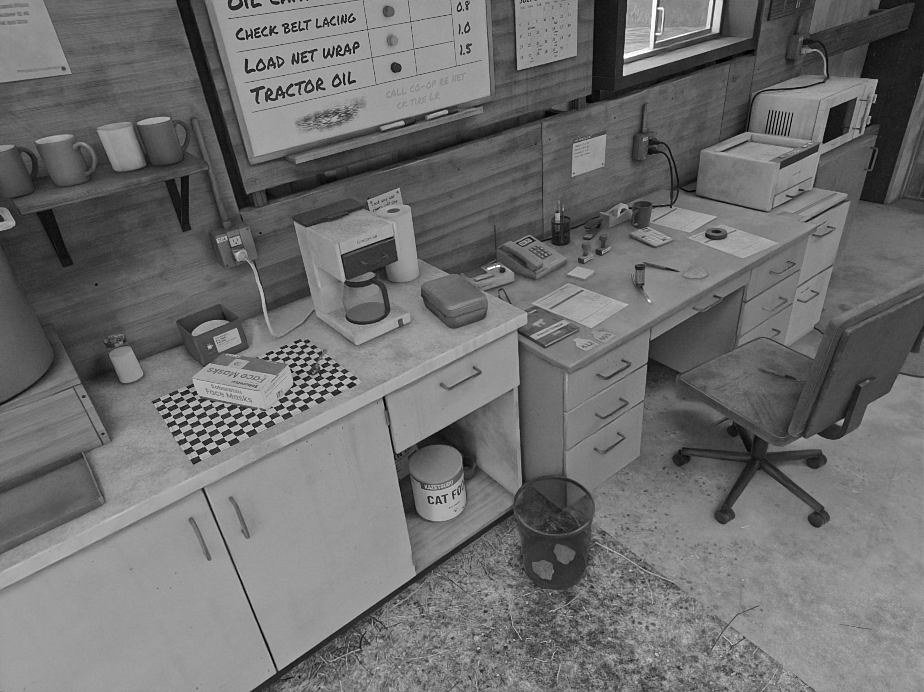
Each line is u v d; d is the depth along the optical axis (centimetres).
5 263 135.2
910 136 424.1
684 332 276.4
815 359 178.0
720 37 317.8
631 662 188.7
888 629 191.2
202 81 189.2
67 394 142.6
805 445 257.3
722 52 298.0
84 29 148.1
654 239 253.8
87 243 164.6
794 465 248.7
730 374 223.9
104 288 171.1
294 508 164.1
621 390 215.1
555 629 199.4
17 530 130.8
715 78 299.8
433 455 225.5
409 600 212.7
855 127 312.5
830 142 305.7
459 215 236.2
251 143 179.5
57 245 155.4
